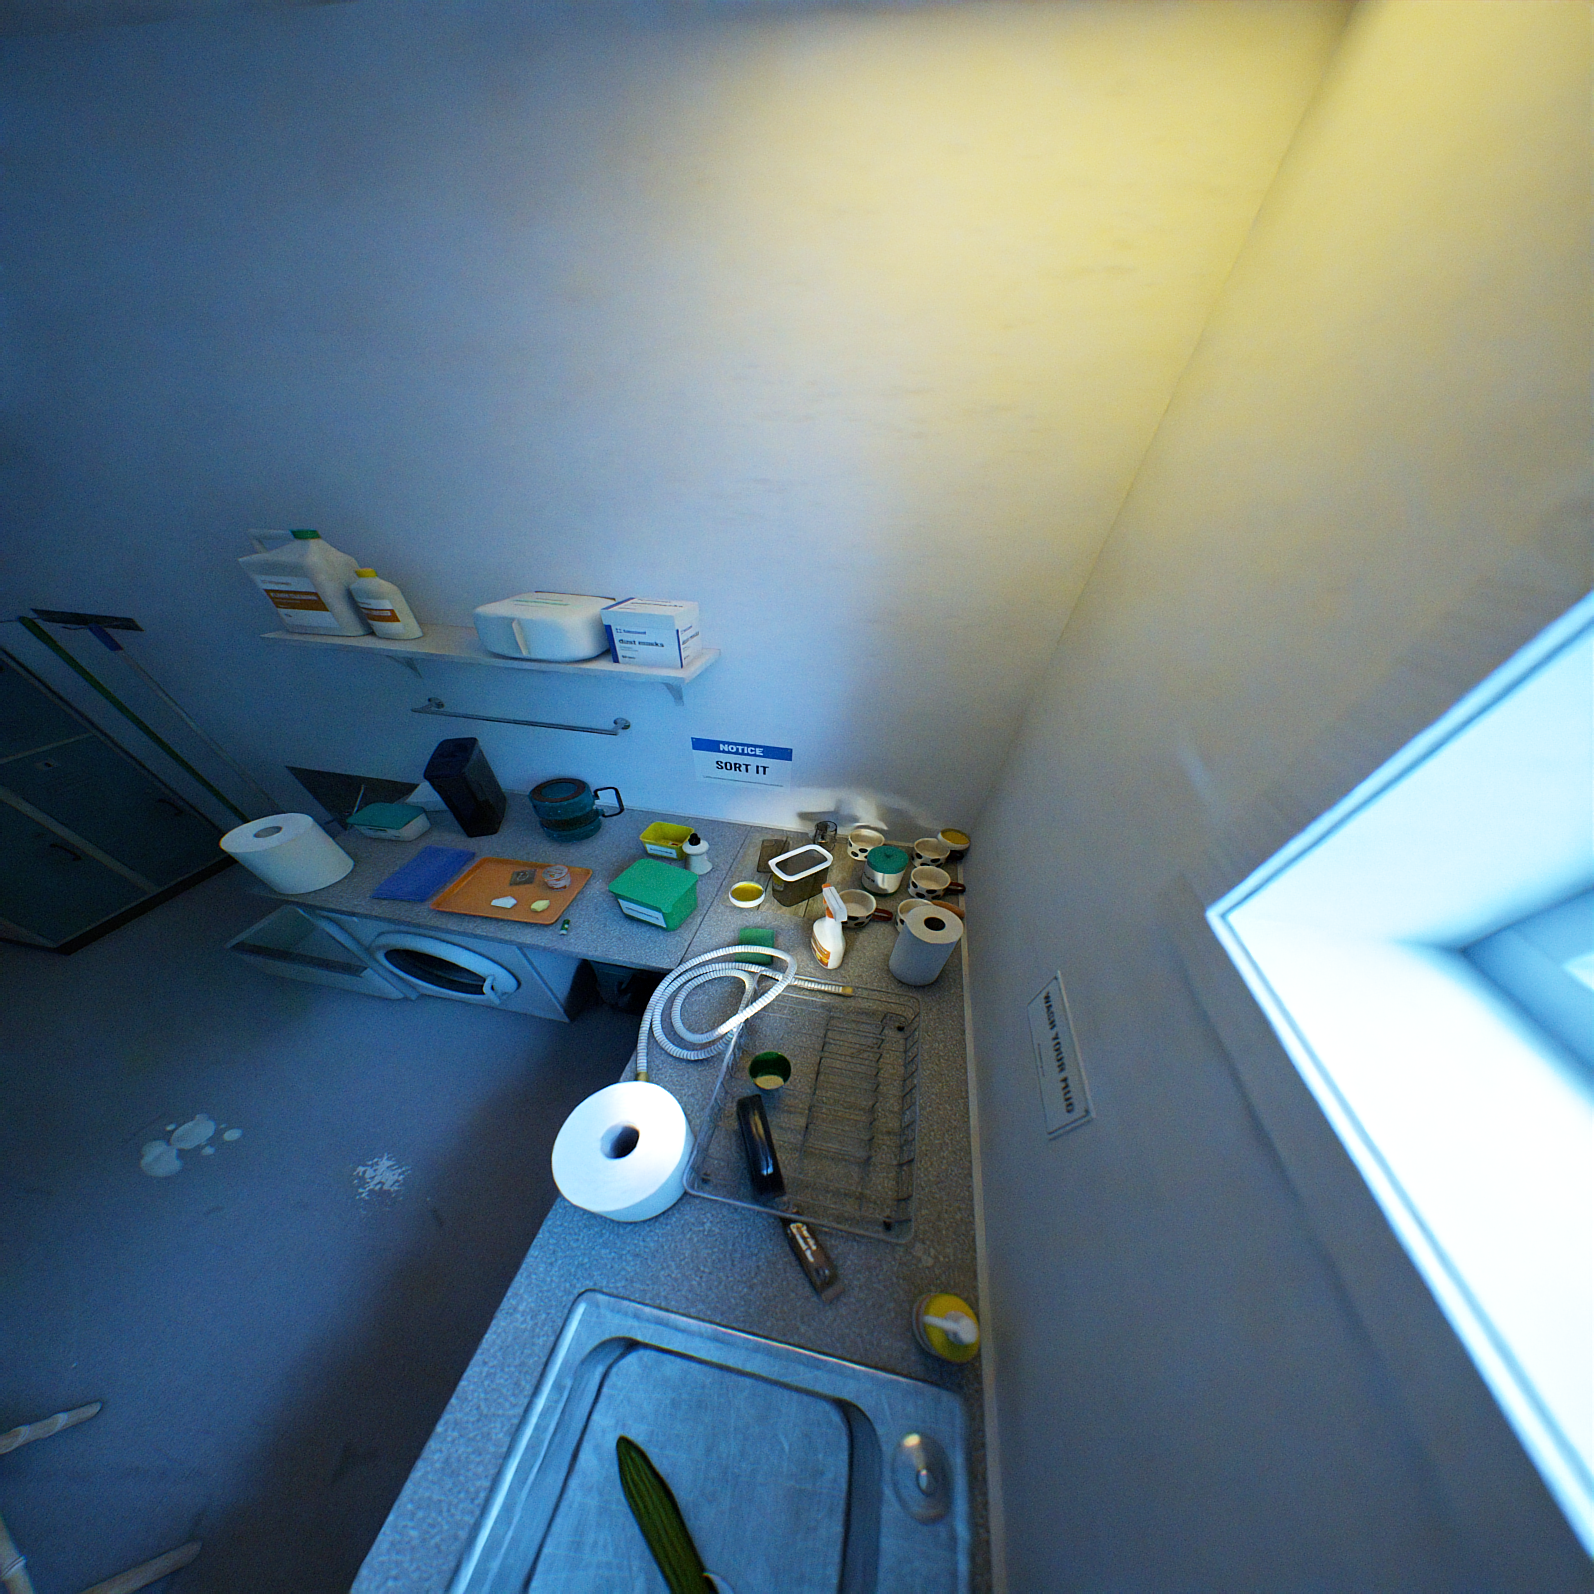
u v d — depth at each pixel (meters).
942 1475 0.574
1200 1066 0.415
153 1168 1.436
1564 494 0.258
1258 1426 0.307
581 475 0.980
